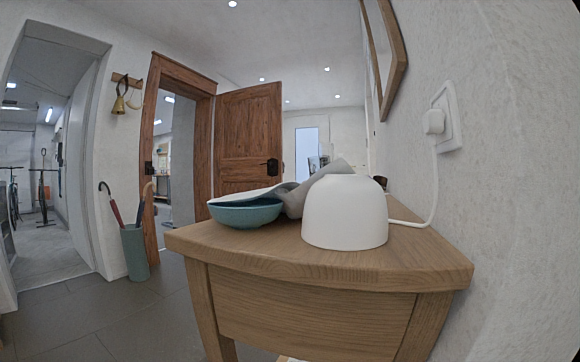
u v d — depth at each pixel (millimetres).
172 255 1929
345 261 164
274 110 2141
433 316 139
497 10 61
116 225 1313
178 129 2701
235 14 1366
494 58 82
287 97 3592
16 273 577
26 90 1175
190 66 2017
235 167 2345
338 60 2195
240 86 3028
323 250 193
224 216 245
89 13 748
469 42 110
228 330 241
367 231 186
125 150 1405
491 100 103
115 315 805
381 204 196
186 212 2678
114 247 1270
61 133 2250
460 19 108
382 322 165
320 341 190
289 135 4485
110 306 869
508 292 74
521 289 68
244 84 2959
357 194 192
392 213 353
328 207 198
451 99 174
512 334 62
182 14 1241
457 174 190
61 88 1680
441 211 239
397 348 156
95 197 1137
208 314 245
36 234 1486
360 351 172
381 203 197
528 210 71
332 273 159
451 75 171
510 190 89
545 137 61
